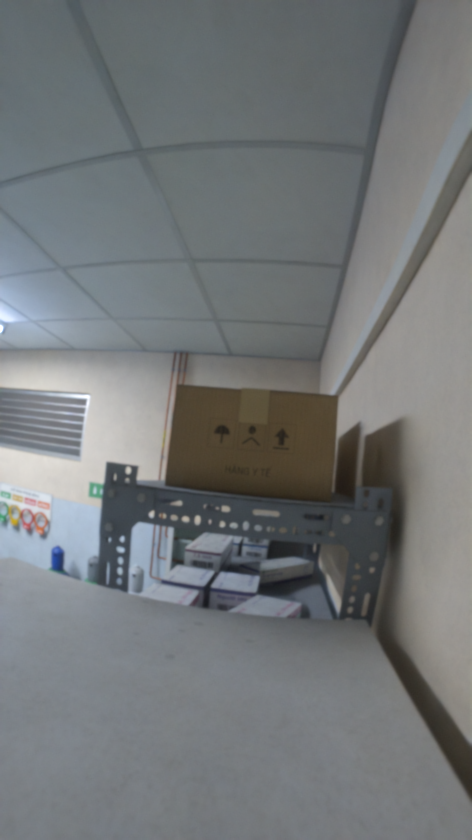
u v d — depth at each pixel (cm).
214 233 120.8
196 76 57.2
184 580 86.4
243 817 14.4
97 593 48.7
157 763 16.7
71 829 13.4
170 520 56.6
